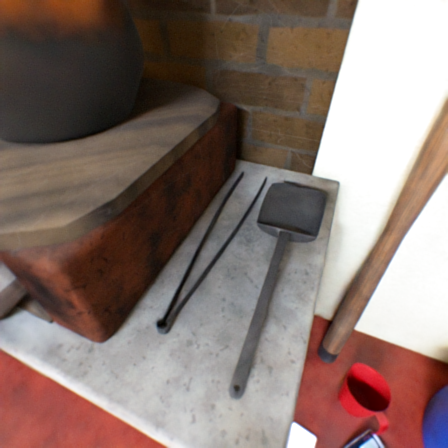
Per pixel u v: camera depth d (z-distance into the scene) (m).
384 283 0.838
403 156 0.591
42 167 0.337
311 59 0.538
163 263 0.468
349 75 0.537
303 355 0.374
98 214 0.302
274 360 0.368
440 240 0.679
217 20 0.560
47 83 0.304
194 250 0.514
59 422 0.833
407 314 0.882
